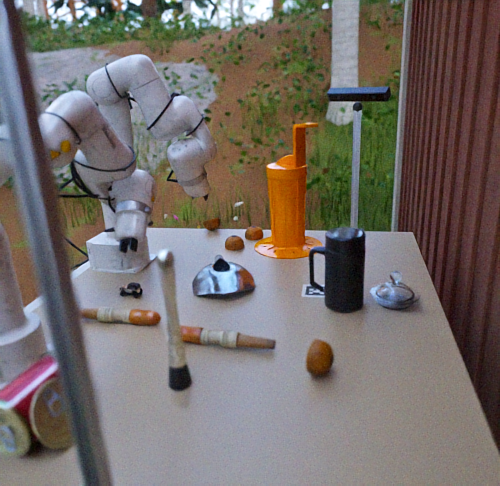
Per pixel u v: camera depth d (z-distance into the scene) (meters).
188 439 0.639
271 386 0.739
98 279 1.164
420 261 1.182
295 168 1.197
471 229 1.104
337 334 0.875
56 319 0.379
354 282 0.924
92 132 0.874
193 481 0.573
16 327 0.778
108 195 1.028
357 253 0.905
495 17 0.960
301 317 0.941
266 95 5.591
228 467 0.591
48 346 0.869
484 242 1.040
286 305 0.992
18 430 0.607
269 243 1.329
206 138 1.153
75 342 0.384
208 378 0.765
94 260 1.217
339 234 0.916
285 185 1.213
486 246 1.025
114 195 1.027
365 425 0.649
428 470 0.573
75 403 0.408
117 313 0.941
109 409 0.704
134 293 1.052
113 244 1.176
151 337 0.894
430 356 0.796
